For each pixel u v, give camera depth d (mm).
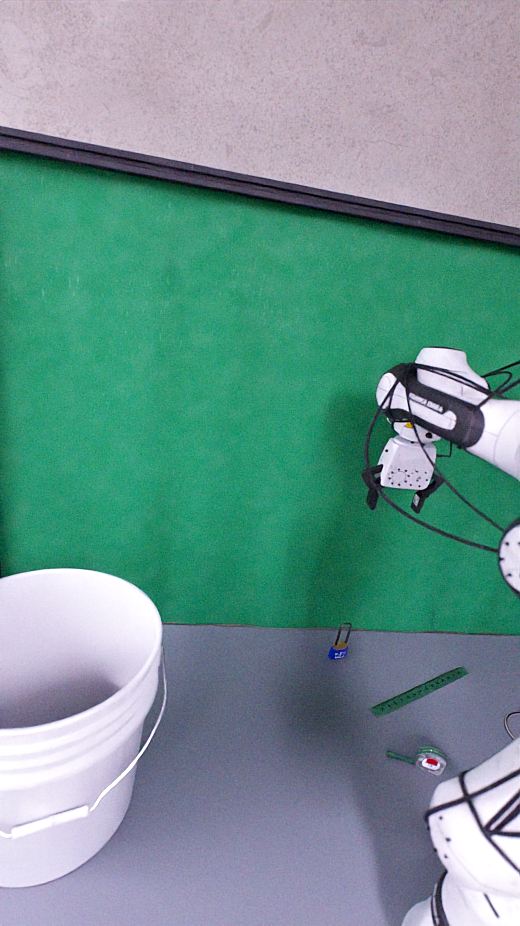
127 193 776
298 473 1030
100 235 798
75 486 989
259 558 1120
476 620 1287
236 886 682
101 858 689
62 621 788
